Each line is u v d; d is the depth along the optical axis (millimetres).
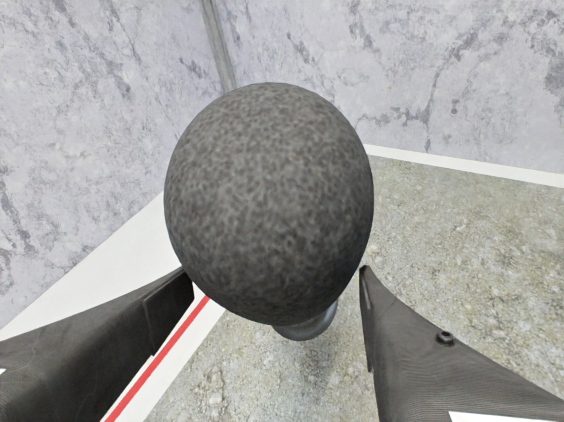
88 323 88
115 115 632
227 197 91
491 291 405
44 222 571
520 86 490
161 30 672
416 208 539
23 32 486
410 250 479
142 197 726
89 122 595
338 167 94
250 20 710
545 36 439
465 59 512
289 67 722
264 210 88
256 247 89
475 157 594
